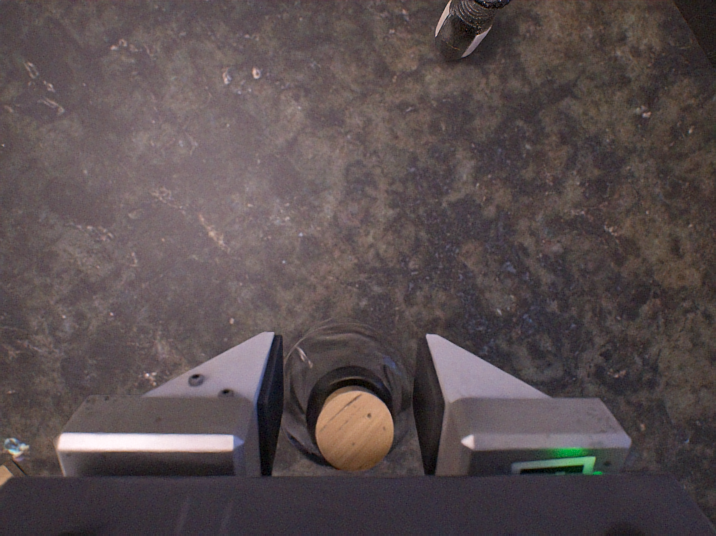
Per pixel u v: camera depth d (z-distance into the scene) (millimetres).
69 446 69
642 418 450
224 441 71
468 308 428
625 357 442
